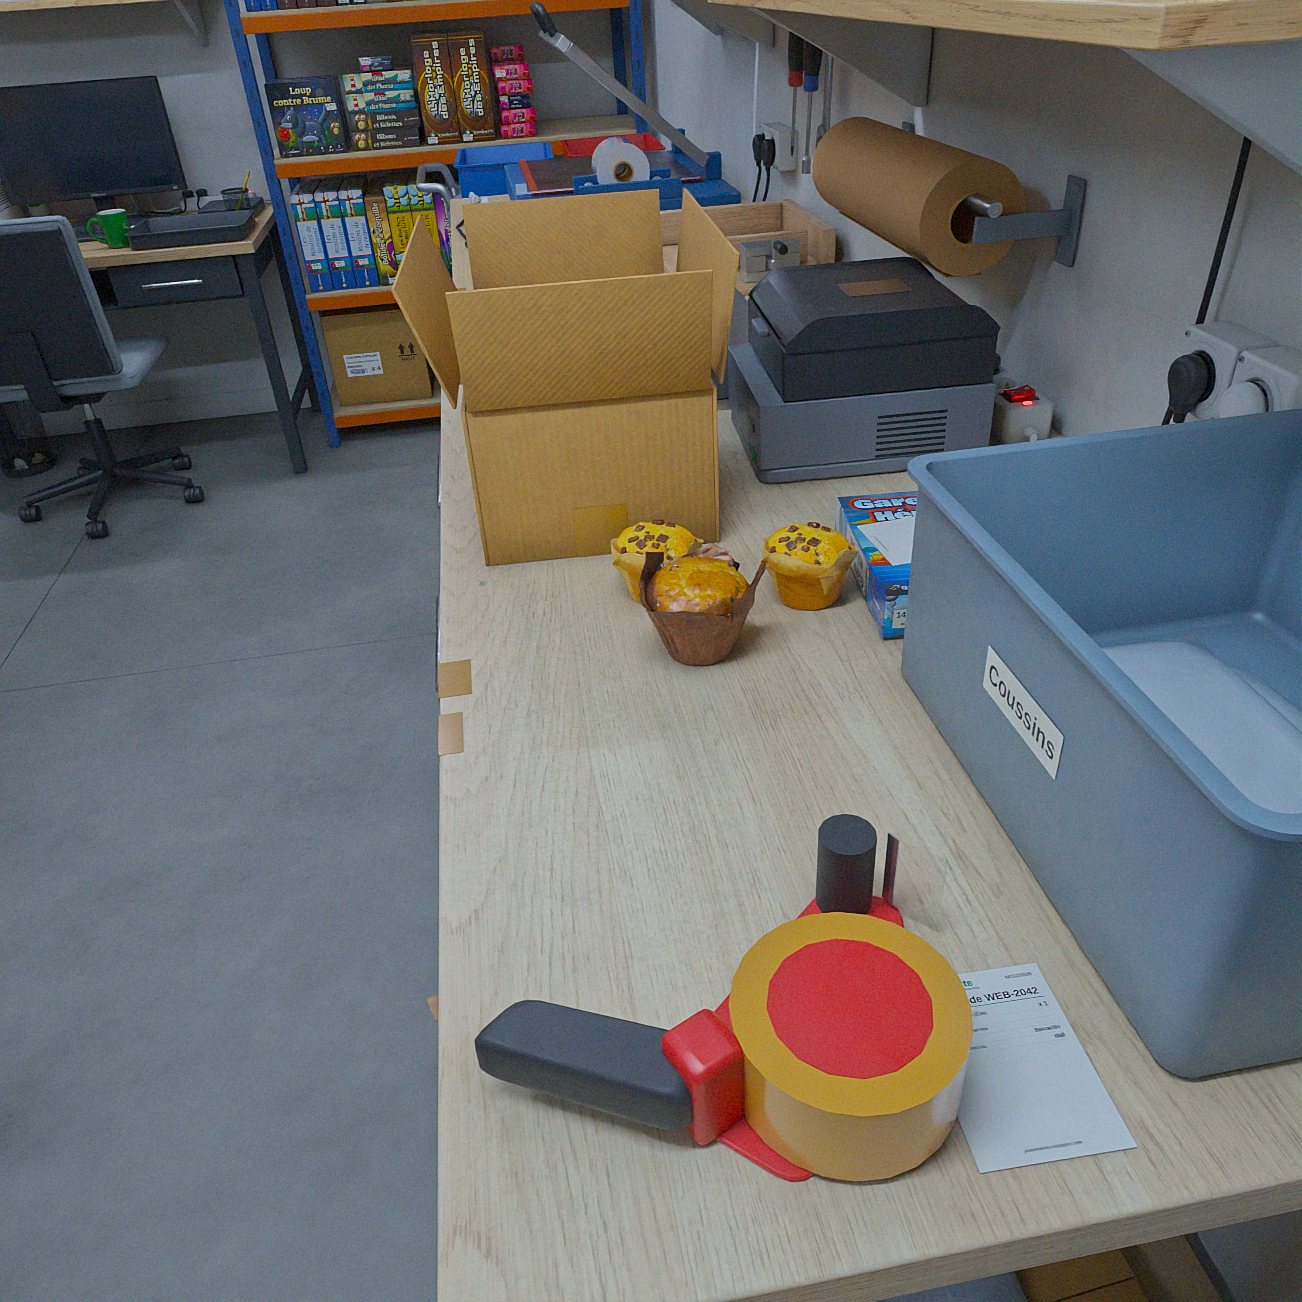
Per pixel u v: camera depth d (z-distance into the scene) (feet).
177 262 9.996
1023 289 3.903
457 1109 1.655
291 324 12.535
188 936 5.877
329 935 5.825
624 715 2.495
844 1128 1.439
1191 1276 3.444
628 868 2.074
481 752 2.408
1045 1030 1.711
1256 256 2.705
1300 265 2.563
